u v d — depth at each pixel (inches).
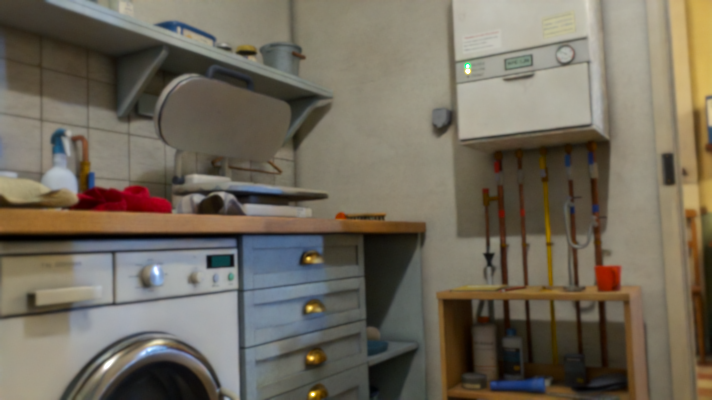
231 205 60.73
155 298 52.14
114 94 78.13
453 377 81.31
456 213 95.30
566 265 86.92
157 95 84.25
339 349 76.94
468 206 94.39
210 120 77.16
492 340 84.13
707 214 172.32
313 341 71.75
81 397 44.28
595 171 82.71
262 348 63.91
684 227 81.36
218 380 55.75
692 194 172.51
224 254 59.54
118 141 78.19
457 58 82.46
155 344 49.90
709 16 174.02
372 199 102.68
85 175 70.81
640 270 82.21
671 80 82.82
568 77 75.24
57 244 44.84
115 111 78.10
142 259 51.18
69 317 45.41
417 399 95.21
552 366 82.76
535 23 77.49
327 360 74.51
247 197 73.75
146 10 83.46
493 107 79.74
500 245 88.69
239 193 72.21
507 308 87.89
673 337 79.44
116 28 68.59
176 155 78.85
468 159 94.69
